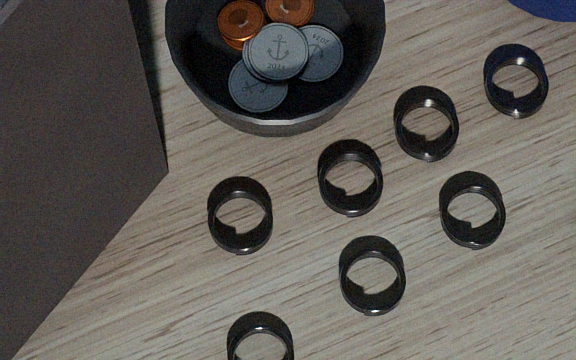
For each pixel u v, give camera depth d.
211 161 0.568
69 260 0.526
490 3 0.588
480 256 0.558
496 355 0.547
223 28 0.575
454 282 0.555
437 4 0.588
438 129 0.572
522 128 0.573
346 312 0.551
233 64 0.575
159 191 0.564
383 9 0.548
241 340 0.546
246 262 0.556
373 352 0.547
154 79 0.577
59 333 0.548
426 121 0.573
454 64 0.580
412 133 0.572
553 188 0.566
